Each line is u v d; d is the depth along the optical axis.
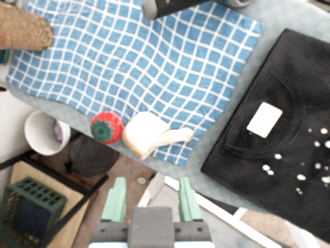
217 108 0.409
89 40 0.437
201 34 0.388
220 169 0.386
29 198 1.206
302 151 0.343
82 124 0.485
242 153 0.362
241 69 0.385
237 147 0.363
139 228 0.154
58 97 0.481
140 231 0.152
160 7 0.332
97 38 0.433
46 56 0.467
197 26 0.386
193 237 0.173
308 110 0.329
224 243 0.528
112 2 0.411
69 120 0.490
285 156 0.351
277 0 0.352
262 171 0.365
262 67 0.349
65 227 1.393
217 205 1.052
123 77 0.438
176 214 0.541
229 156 0.372
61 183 1.343
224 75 0.391
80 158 1.144
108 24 0.422
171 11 0.336
